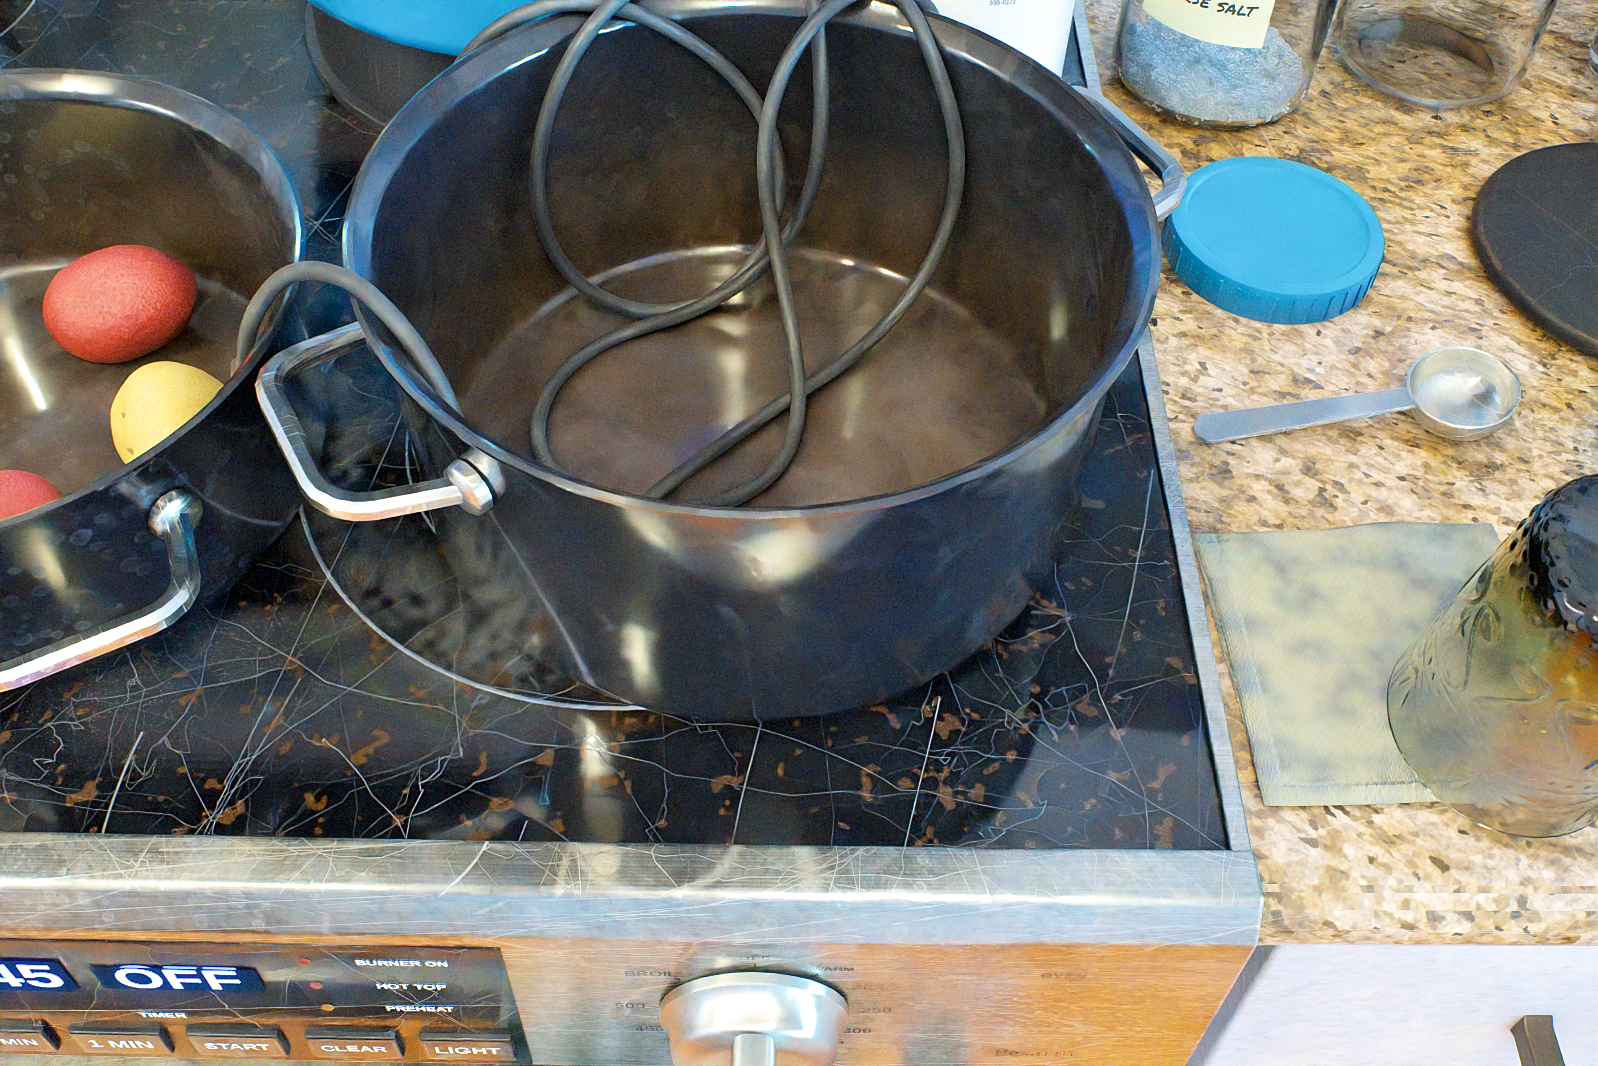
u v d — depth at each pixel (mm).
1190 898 455
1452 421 612
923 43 531
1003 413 571
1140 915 456
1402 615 551
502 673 500
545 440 549
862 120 570
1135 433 574
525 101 532
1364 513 584
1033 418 570
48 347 577
